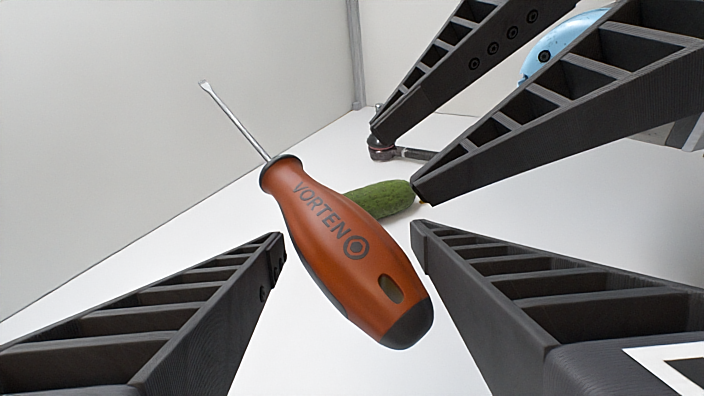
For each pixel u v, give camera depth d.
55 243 0.389
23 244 0.365
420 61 0.118
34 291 0.382
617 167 0.505
